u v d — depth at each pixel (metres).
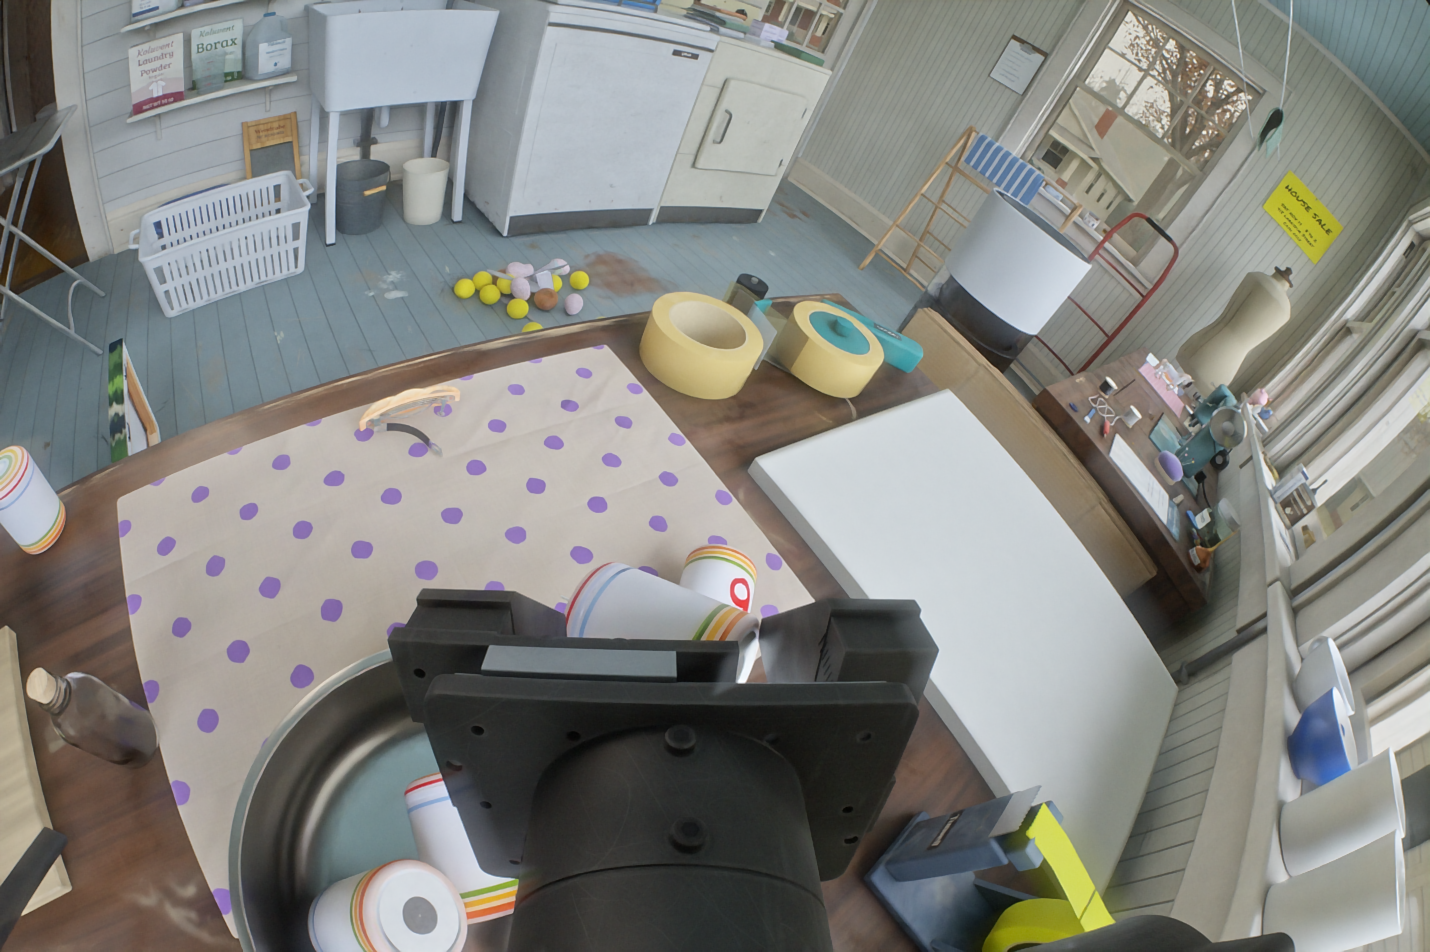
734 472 0.490
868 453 0.534
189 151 1.297
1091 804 0.398
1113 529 0.772
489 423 0.440
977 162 2.063
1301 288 1.220
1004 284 0.844
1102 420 0.854
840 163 2.947
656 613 0.223
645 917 0.076
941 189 2.548
